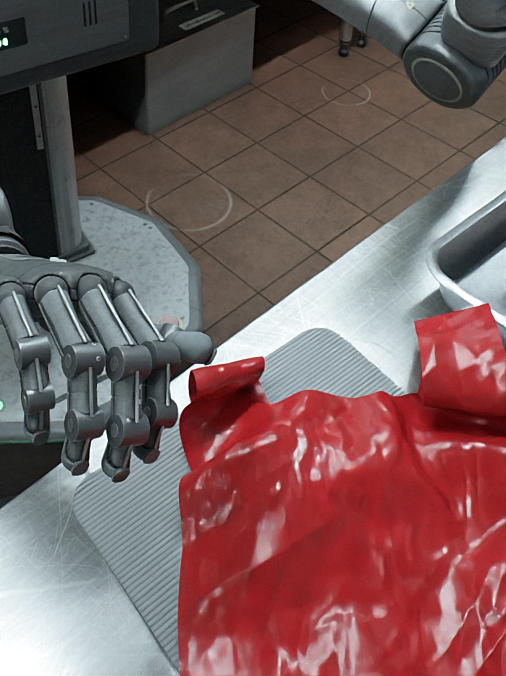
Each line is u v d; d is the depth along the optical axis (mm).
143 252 1645
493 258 806
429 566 568
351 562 562
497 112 2506
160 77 2310
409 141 2384
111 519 593
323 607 545
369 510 582
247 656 521
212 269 1971
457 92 986
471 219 785
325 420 626
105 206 1752
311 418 620
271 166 2284
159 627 538
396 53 1035
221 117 2465
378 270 792
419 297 766
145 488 611
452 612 546
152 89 2309
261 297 1903
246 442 597
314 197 2183
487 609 541
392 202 2172
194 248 2026
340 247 2037
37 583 561
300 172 2265
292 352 710
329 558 560
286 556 551
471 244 787
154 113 2361
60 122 1444
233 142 2368
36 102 1391
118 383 467
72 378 459
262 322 739
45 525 592
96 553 577
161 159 2302
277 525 561
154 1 1167
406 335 731
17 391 1386
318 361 703
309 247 2035
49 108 1415
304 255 2013
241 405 664
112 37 1158
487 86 988
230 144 2361
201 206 2148
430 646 530
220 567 553
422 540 579
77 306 507
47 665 523
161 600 550
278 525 561
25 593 556
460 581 560
